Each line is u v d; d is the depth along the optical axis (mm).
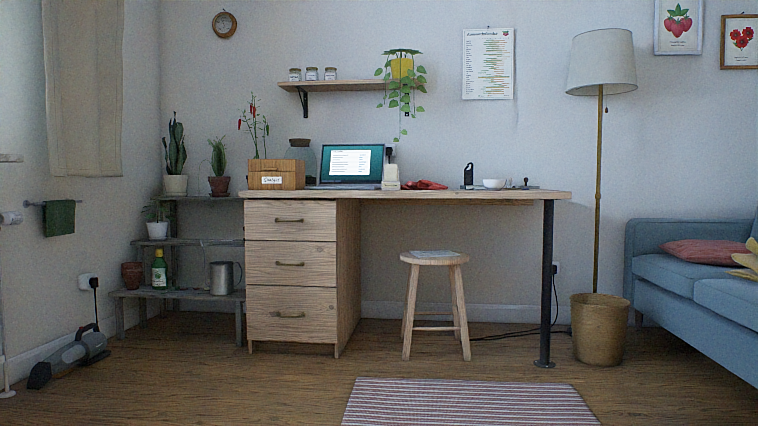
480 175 2611
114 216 2417
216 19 2716
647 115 2482
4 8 1764
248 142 2762
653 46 2456
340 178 2358
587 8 2484
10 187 1808
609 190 2531
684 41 2422
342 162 2377
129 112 2528
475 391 1759
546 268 1986
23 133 1864
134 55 2561
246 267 2107
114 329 2399
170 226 2808
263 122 2743
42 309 1964
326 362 2059
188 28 2762
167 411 1607
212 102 2773
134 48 2560
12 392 1709
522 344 2281
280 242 2080
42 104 1955
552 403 1660
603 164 2526
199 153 2804
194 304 2856
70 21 1857
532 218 2591
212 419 1557
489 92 2561
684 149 2470
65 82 1858
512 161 2584
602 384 1822
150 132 2719
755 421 1517
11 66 1802
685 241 2138
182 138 2811
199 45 2761
